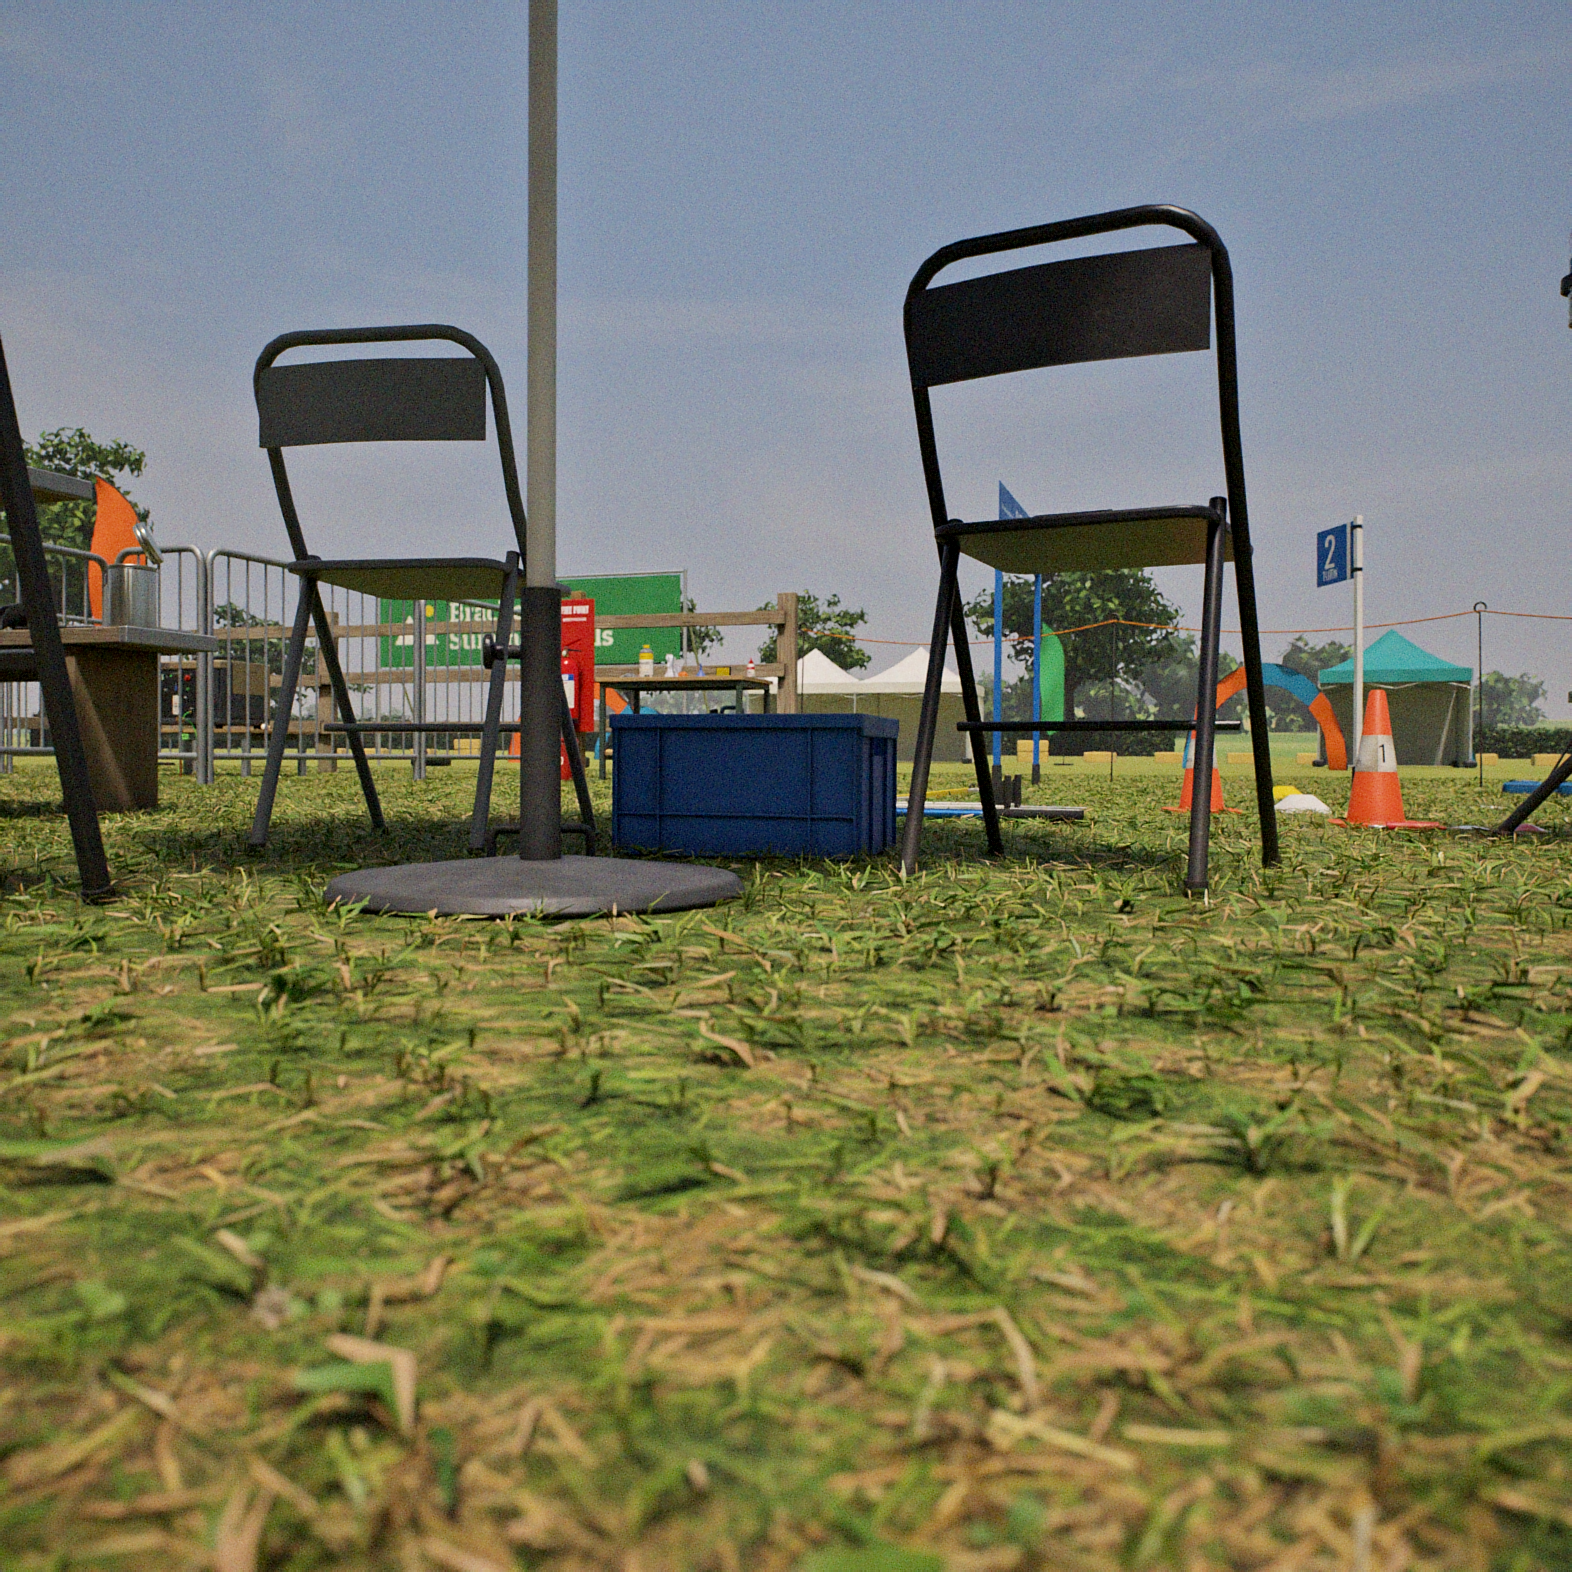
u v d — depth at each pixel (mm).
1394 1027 735
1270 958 988
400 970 907
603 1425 293
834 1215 428
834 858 1858
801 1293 366
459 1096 531
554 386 1394
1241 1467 277
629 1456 280
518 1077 608
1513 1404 305
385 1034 700
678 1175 468
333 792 4683
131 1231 409
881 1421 295
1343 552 6605
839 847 1856
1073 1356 297
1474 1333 343
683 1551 247
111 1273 376
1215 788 3619
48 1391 307
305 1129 522
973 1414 284
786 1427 292
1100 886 1398
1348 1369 322
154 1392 307
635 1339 336
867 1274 371
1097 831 2431
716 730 1903
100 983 848
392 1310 353
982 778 1913
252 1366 320
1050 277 1482
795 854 1774
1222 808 3465
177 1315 349
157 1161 480
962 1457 280
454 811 3368
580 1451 282
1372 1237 411
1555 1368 323
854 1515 235
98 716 3071
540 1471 274
